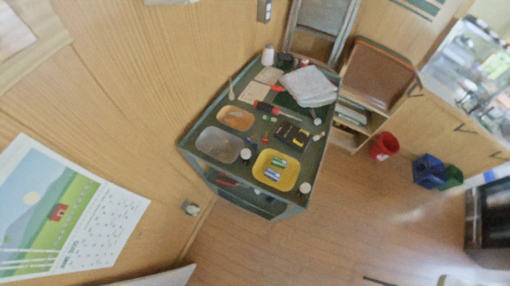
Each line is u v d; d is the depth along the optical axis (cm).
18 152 11.2
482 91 91.2
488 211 87.8
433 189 132.6
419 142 130.2
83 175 23.2
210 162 47.3
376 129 115.1
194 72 46.4
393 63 79.6
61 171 18.4
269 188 46.7
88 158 24.1
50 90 13.9
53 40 11.0
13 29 6.4
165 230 65.1
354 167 143.5
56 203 18.0
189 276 90.4
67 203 20.3
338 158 147.6
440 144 116.2
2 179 9.5
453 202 123.5
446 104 68.9
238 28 55.7
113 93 25.3
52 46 11.3
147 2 21.2
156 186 50.0
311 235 112.2
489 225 80.1
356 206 124.4
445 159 123.2
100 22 16.6
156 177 48.6
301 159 52.0
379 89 96.4
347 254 104.0
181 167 61.5
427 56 75.8
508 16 133.9
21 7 6.5
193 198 83.5
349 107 133.2
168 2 20.4
